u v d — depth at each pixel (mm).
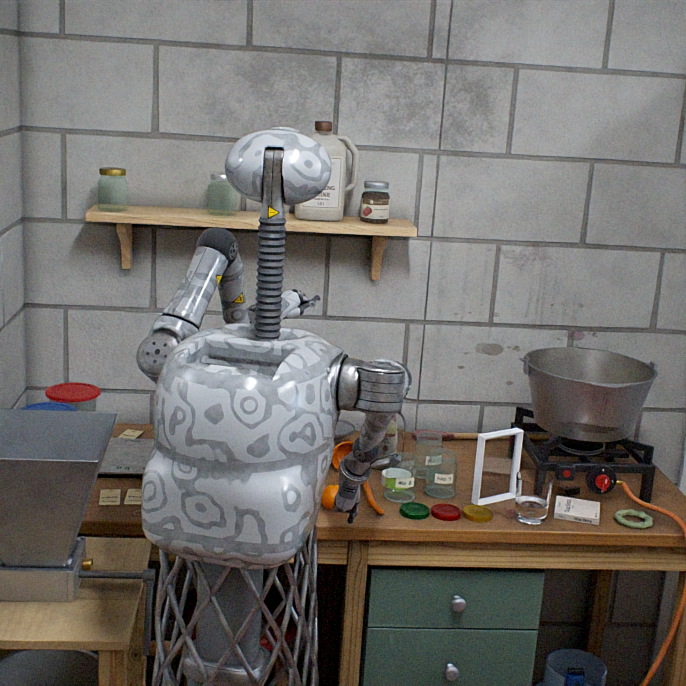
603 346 2754
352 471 2024
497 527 2201
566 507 2293
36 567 1852
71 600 1830
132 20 2440
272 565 1485
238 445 1420
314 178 1555
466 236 2644
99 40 2450
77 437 1932
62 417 1931
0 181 2303
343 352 1641
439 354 2725
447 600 2273
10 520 1761
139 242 2583
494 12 2499
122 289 2612
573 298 2711
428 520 2214
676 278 2719
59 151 2508
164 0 2433
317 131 2449
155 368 1670
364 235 2626
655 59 2560
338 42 2490
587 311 2724
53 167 2517
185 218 2415
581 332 2739
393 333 2699
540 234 2658
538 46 2529
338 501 2083
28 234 2556
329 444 1552
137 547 2051
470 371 2744
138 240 2582
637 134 2607
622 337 2752
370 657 2297
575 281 2699
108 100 2485
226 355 1562
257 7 2454
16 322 2513
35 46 2439
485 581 2268
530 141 2591
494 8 2497
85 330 2633
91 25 2435
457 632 2297
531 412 2547
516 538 2195
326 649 2854
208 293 1745
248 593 1567
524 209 2637
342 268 2641
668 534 2223
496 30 2511
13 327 2483
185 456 1445
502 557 2232
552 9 2508
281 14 2462
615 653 3017
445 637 2298
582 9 2513
